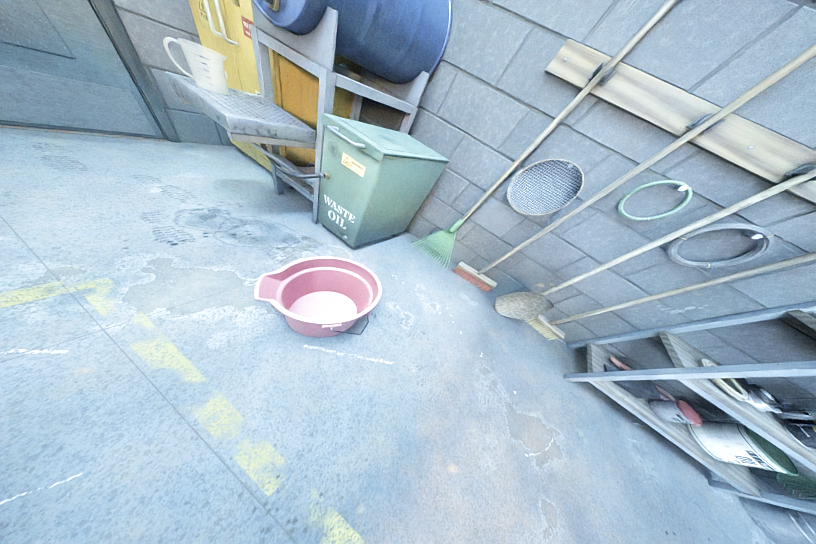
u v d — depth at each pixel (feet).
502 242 3.878
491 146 3.083
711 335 2.961
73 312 1.821
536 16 2.182
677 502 2.833
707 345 3.057
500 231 3.776
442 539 1.742
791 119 1.772
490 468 2.242
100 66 2.877
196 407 1.716
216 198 3.383
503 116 2.806
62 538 1.174
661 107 2.049
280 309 1.669
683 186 2.177
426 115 3.319
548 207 3.138
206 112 2.056
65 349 1.657
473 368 3.046
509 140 2.921
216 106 1.957
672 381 3.655
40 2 2.339
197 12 2.807
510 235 3.716
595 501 2.428
